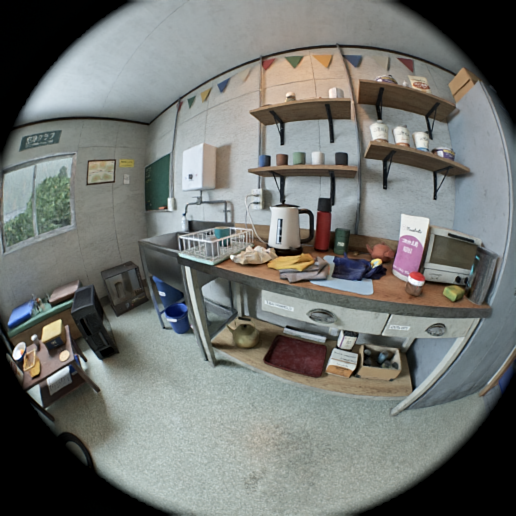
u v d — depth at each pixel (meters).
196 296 0.774
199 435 0.415
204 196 1.220
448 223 0.499
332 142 0.721
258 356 0.862
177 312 1.319
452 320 0.241
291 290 0.465
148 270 1.048
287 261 0.580
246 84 0.806
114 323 1.090
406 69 0.276
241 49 0.566
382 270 0.500
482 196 0.204
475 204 0.265
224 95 0.904
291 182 0.896
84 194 0.952
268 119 0.768
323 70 0.565
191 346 1.089
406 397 0.378
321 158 0.656
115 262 1.461
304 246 0.871
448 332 0.249
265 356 0.842
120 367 0.673
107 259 1.353
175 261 0.805
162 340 1.083
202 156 0.956
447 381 0.228
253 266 0.595
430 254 0.368
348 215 0.799
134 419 0.351
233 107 0.908
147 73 0.548
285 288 0.472
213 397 0.690
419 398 0.328
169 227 1.553
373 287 0.419
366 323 0.402
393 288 0.398
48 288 0.559
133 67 0.394
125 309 1.312
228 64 0.734
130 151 1.352
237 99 0.875
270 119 0.767
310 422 0.526
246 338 0.910
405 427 0.254
